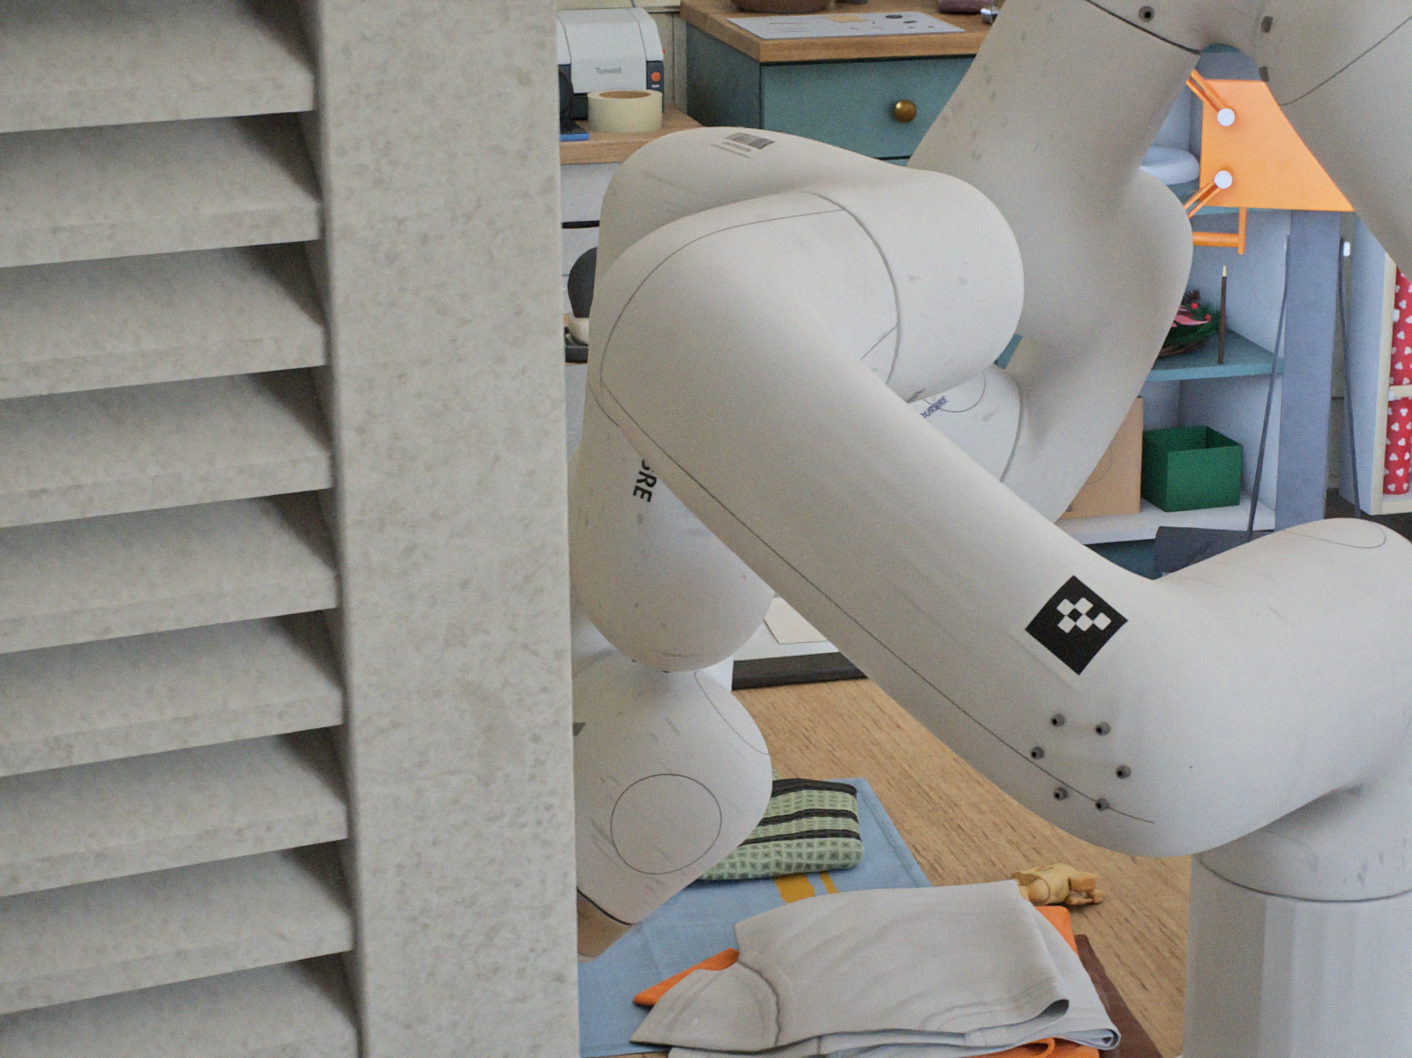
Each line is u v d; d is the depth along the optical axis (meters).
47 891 0.634
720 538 0.945
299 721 0.632
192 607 0.615
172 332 0.601
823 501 0.898
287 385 0.625
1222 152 3.987
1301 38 1.083
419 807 0.645
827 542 0.899
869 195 1.002
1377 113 1.069
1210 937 0.963
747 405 0.914
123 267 0.606
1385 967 0.945
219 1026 0.649
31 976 0.623
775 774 1.581
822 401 0.902
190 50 0.591
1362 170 1.081
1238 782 0.855
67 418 0.606
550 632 0.647
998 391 1.235
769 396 0.910
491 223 0.617
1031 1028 1.257
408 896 0.650
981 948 1.325
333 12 0.591
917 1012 1.267
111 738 0.616
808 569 0.909
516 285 0.622
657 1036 1.301
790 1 4.615
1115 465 4.794
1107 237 1.195
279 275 0.615
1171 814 0.854
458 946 0.658
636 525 1.098
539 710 0.651
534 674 0.648
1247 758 0.854
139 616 0.611
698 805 1.143
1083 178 1.182
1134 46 1.163
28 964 0.624
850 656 0.916
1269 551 0.916
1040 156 1.176
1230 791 0.855
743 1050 1.279
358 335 0.611
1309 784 0.886
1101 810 0.858
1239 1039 0.960
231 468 0.611
